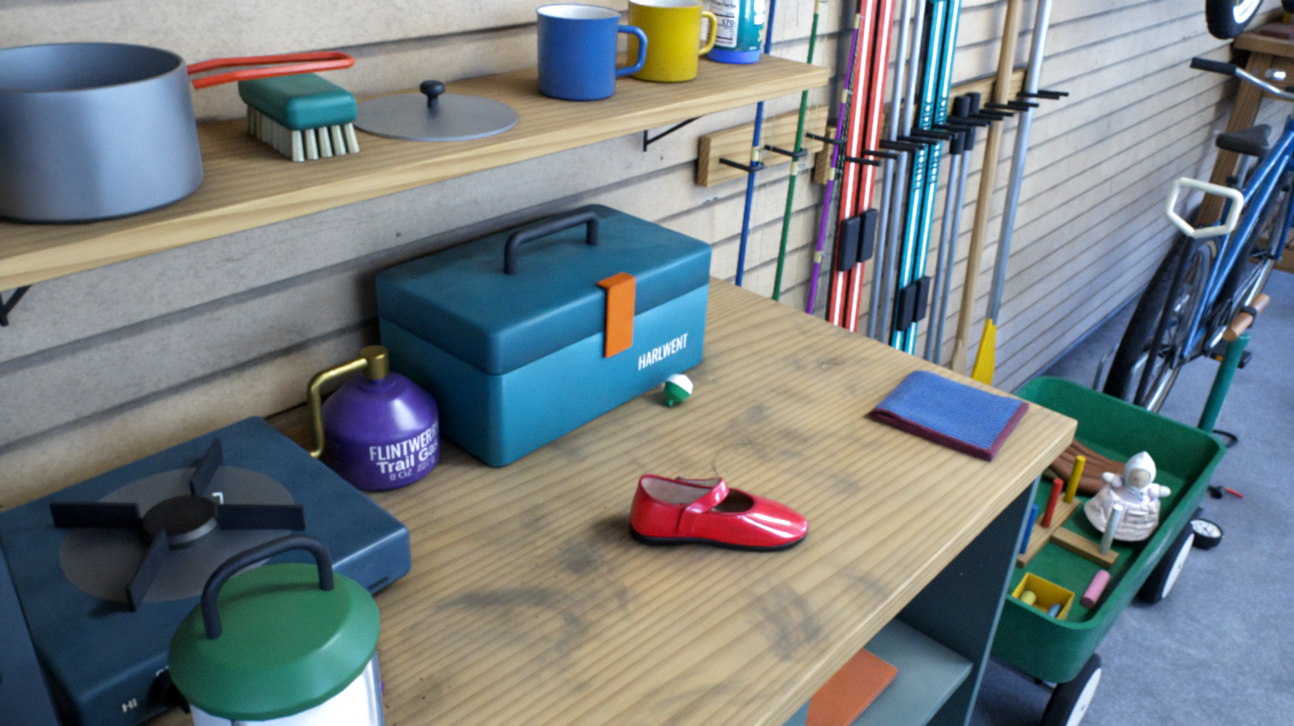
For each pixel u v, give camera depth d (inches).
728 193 58.04
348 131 31.30
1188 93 125.19
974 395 45.21
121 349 34.57
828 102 62.89
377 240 40.79
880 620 33.41
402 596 32.22
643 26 41.24
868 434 42.42
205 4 32.54
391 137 33.18
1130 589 69.88
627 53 42.74
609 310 39.83
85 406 34.12
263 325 38.31
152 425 36.37
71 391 33.67
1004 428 42.60
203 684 19.43
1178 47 115.38
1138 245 133.12
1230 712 74.74
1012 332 106.49
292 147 30.40
